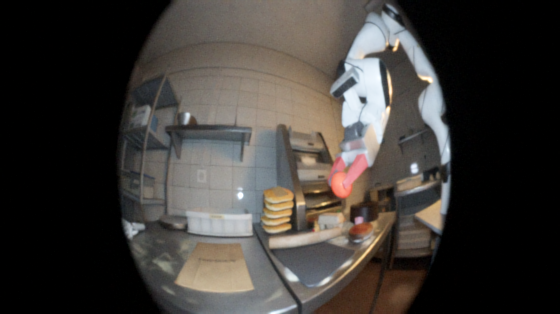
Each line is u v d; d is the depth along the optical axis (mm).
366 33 201
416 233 503
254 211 908
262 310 134
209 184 796
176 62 714
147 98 388
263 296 173
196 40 802
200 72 863
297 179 736
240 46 1113
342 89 225
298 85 1342
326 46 1213
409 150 990
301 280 218
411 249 509
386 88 170
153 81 329
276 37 1135
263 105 1099
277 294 181
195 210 562
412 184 665
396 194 854
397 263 694
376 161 1694
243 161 941
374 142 191
